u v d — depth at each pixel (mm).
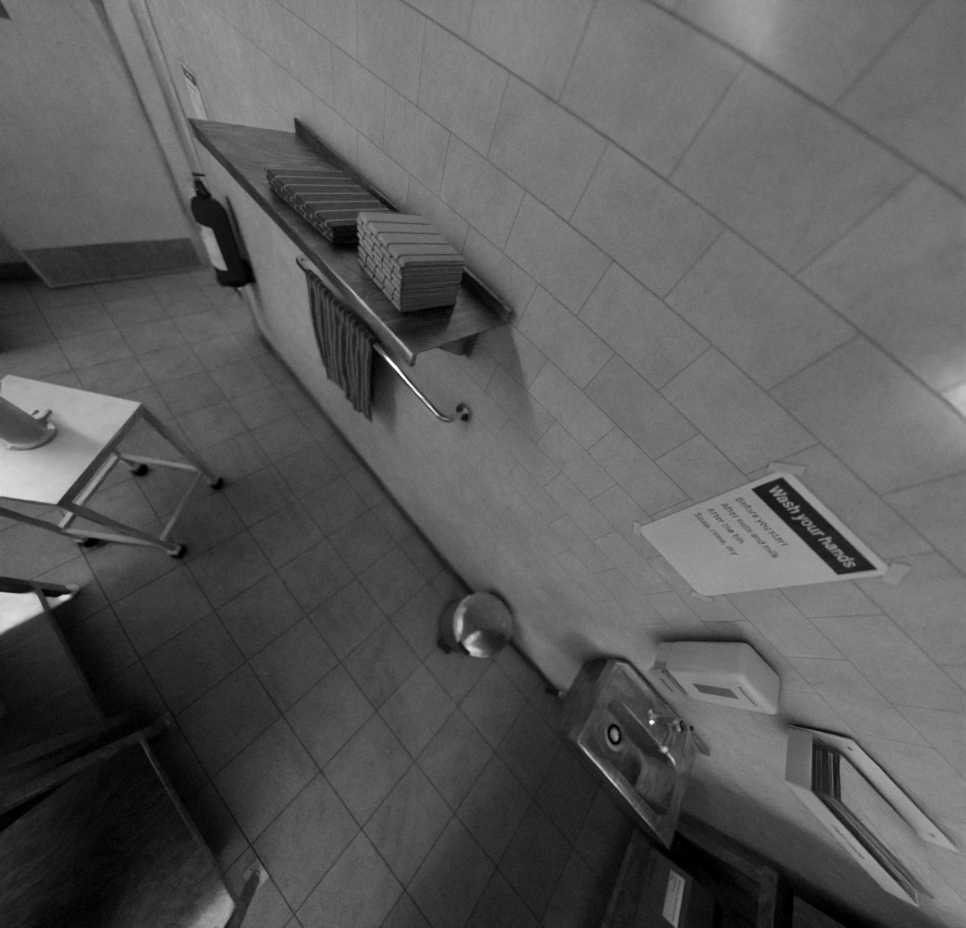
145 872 820
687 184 334
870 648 443
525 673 1657
